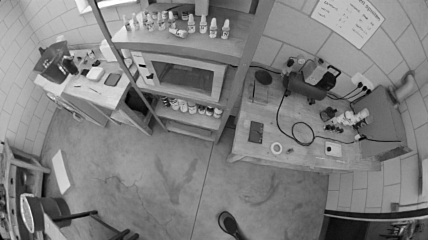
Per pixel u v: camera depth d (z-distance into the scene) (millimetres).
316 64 561
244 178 1426
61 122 1344
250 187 1390
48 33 599
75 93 676
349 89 791
